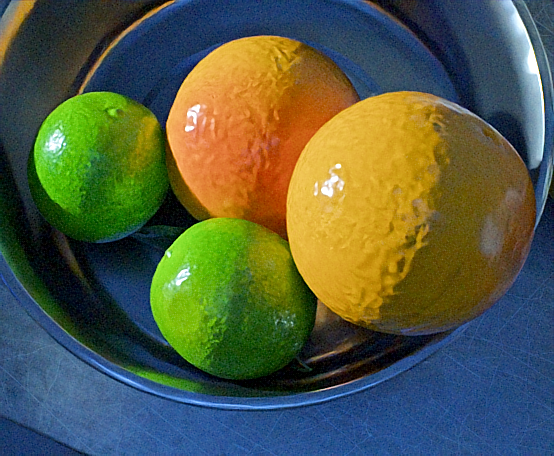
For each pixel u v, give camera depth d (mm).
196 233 343
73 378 414
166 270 344
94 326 375
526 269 419
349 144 303
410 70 441
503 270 306
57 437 408
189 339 337
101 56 446
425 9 427
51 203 372
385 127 301
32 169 375
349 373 347
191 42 448
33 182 376
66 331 349
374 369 343
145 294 418
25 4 389
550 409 404
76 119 366
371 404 407
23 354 418
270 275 335
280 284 336
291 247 329
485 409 405
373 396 408
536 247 422
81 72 441
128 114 373
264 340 335
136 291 419
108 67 446
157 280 346
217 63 363
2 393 414
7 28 385
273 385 352
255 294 331
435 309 304
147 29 451
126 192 368
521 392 406
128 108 376
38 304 352
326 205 302
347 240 298
